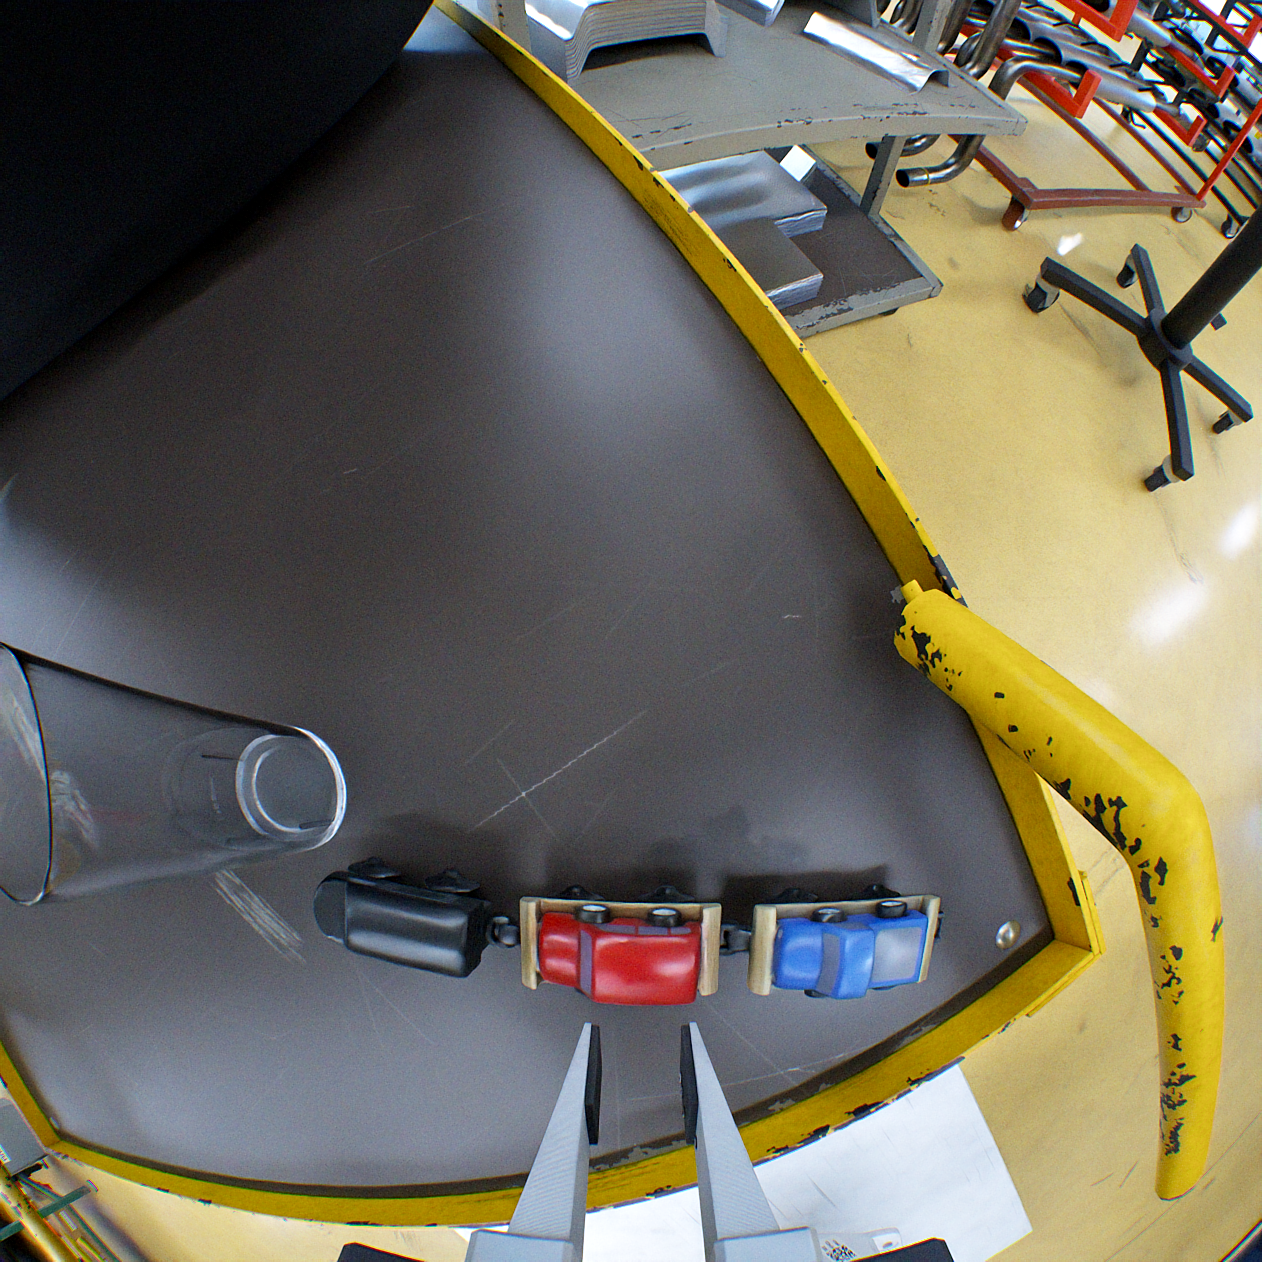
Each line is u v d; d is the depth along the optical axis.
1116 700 0.968
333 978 0.206
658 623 0.242
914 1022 0.202
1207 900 0.093
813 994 0.177
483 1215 0.156
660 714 0.234
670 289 0.278
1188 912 0.095
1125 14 0.370
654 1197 0.156
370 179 0.307
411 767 0.229
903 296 0.971
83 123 0.091
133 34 0.072
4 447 0.273
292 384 0.269
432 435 0.260
